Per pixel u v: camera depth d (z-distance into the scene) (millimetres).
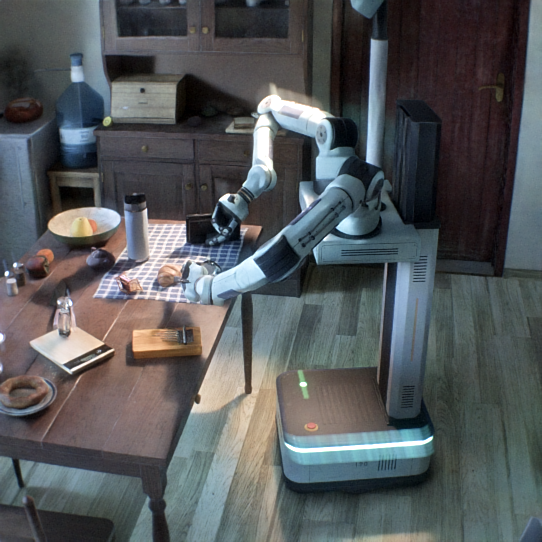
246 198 2896
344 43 4292
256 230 3256
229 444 3257
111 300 2743
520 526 2803
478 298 4344
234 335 4008
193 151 4079
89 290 2805
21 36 4367
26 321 2610
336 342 3953
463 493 2980
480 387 3605
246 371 3517
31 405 2160
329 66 4208
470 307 4257
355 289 4434
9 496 2929
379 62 2493
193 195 4182
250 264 2235
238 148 4037
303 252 2227
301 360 3812
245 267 2249
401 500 2955
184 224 3303
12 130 4192
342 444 2851
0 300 2733
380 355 3086
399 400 2910
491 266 4682
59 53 4382
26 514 1694
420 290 2721
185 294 2632
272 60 4213
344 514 2893
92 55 4362
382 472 2923
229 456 3190
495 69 4229
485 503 2924
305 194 2826
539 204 4351
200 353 2448
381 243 2507
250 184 2898
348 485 2931
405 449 2886
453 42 4204
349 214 2351
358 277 4559
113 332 2559
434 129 2497
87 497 2950
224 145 4041
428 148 2522
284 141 3968
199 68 4288
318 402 3072
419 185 2574
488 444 3240
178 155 4099
